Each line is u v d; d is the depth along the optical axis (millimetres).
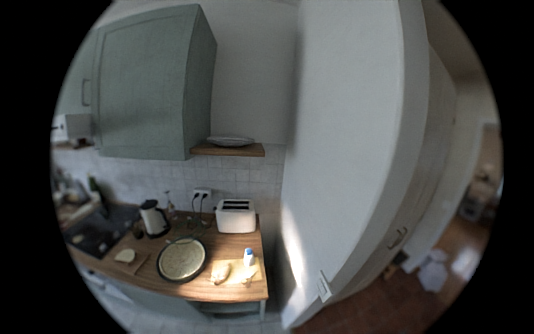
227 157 779
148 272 322
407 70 130
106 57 213
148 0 301
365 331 454
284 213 823
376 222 217
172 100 361
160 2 351
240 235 708
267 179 887
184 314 413
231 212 668
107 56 213
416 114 159
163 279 325
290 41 643
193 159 735
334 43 291
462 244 846
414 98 148
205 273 425
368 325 496
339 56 281
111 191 623
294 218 625
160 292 270
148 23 232
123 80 278
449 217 624
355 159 254
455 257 726
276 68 686
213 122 708
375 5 127
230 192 851
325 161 379
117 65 247
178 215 754
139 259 347
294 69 695
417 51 123
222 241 636
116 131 325
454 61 401
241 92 692
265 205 947
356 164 251
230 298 342
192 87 418
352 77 246
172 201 778
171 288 305
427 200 530
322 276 298
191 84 405
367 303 696
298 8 565
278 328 580
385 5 108
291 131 745
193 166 747
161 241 509
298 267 504
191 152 468
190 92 411
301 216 537
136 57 267
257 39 605
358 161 245
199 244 554
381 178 185
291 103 755
